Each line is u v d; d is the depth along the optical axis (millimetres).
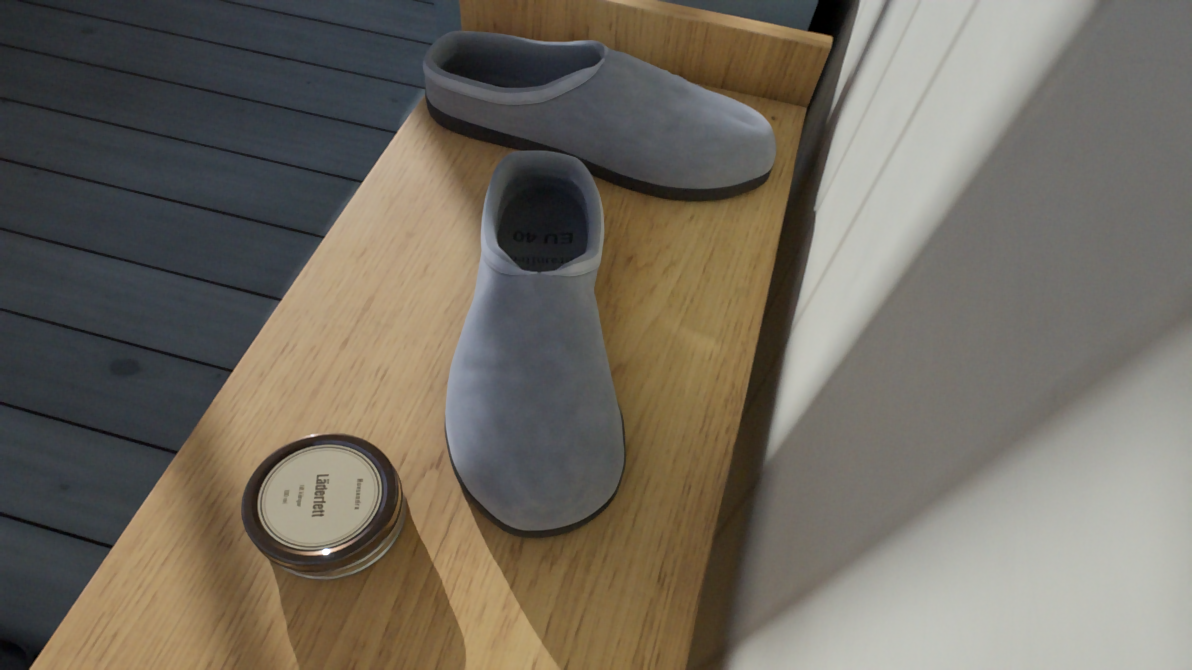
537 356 408
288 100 1193
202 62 1233
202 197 1066
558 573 404
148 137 1128
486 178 568
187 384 897
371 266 514
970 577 163
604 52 537
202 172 1094
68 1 1305
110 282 974
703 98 551
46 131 1122
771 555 363
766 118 627
